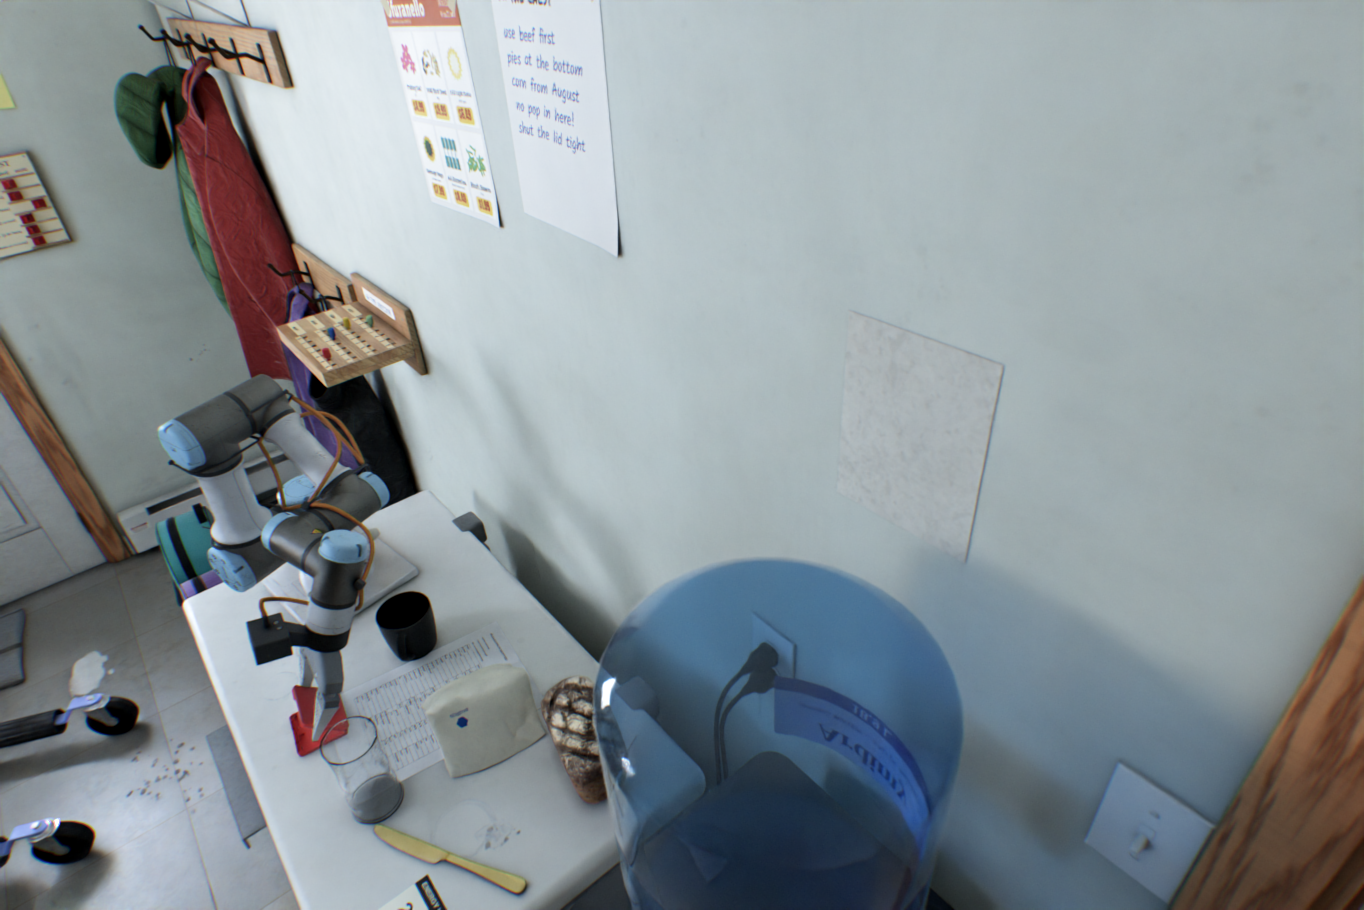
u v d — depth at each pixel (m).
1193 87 0.403
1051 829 0.711
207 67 1.955
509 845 1.022
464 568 1.477
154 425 2.840
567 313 1.054
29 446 2.630
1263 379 0.432
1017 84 0.472
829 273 0.653
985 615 0.669
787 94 0.613
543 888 0.973
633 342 0.948
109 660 2.527
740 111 0.659
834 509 0.773
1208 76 0.397
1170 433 0.484
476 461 1.649
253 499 1.233
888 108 0.548
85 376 2.647
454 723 1.118
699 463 0.940
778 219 0.674
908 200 0.565
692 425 0.918
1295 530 0.450
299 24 1.429
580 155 0.875
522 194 1.018
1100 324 0.491
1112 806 0.636
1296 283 0.402
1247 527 0.470
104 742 2.260
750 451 0.846
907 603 0.743
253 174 2.072
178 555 2.335
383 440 2.038
